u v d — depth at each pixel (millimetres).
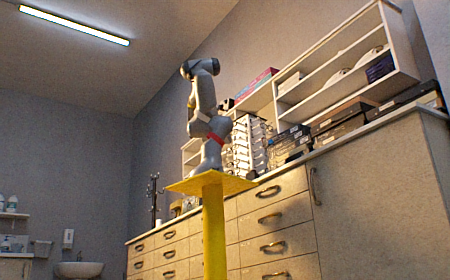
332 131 2060
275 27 3383
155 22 4244
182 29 4371
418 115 1446
